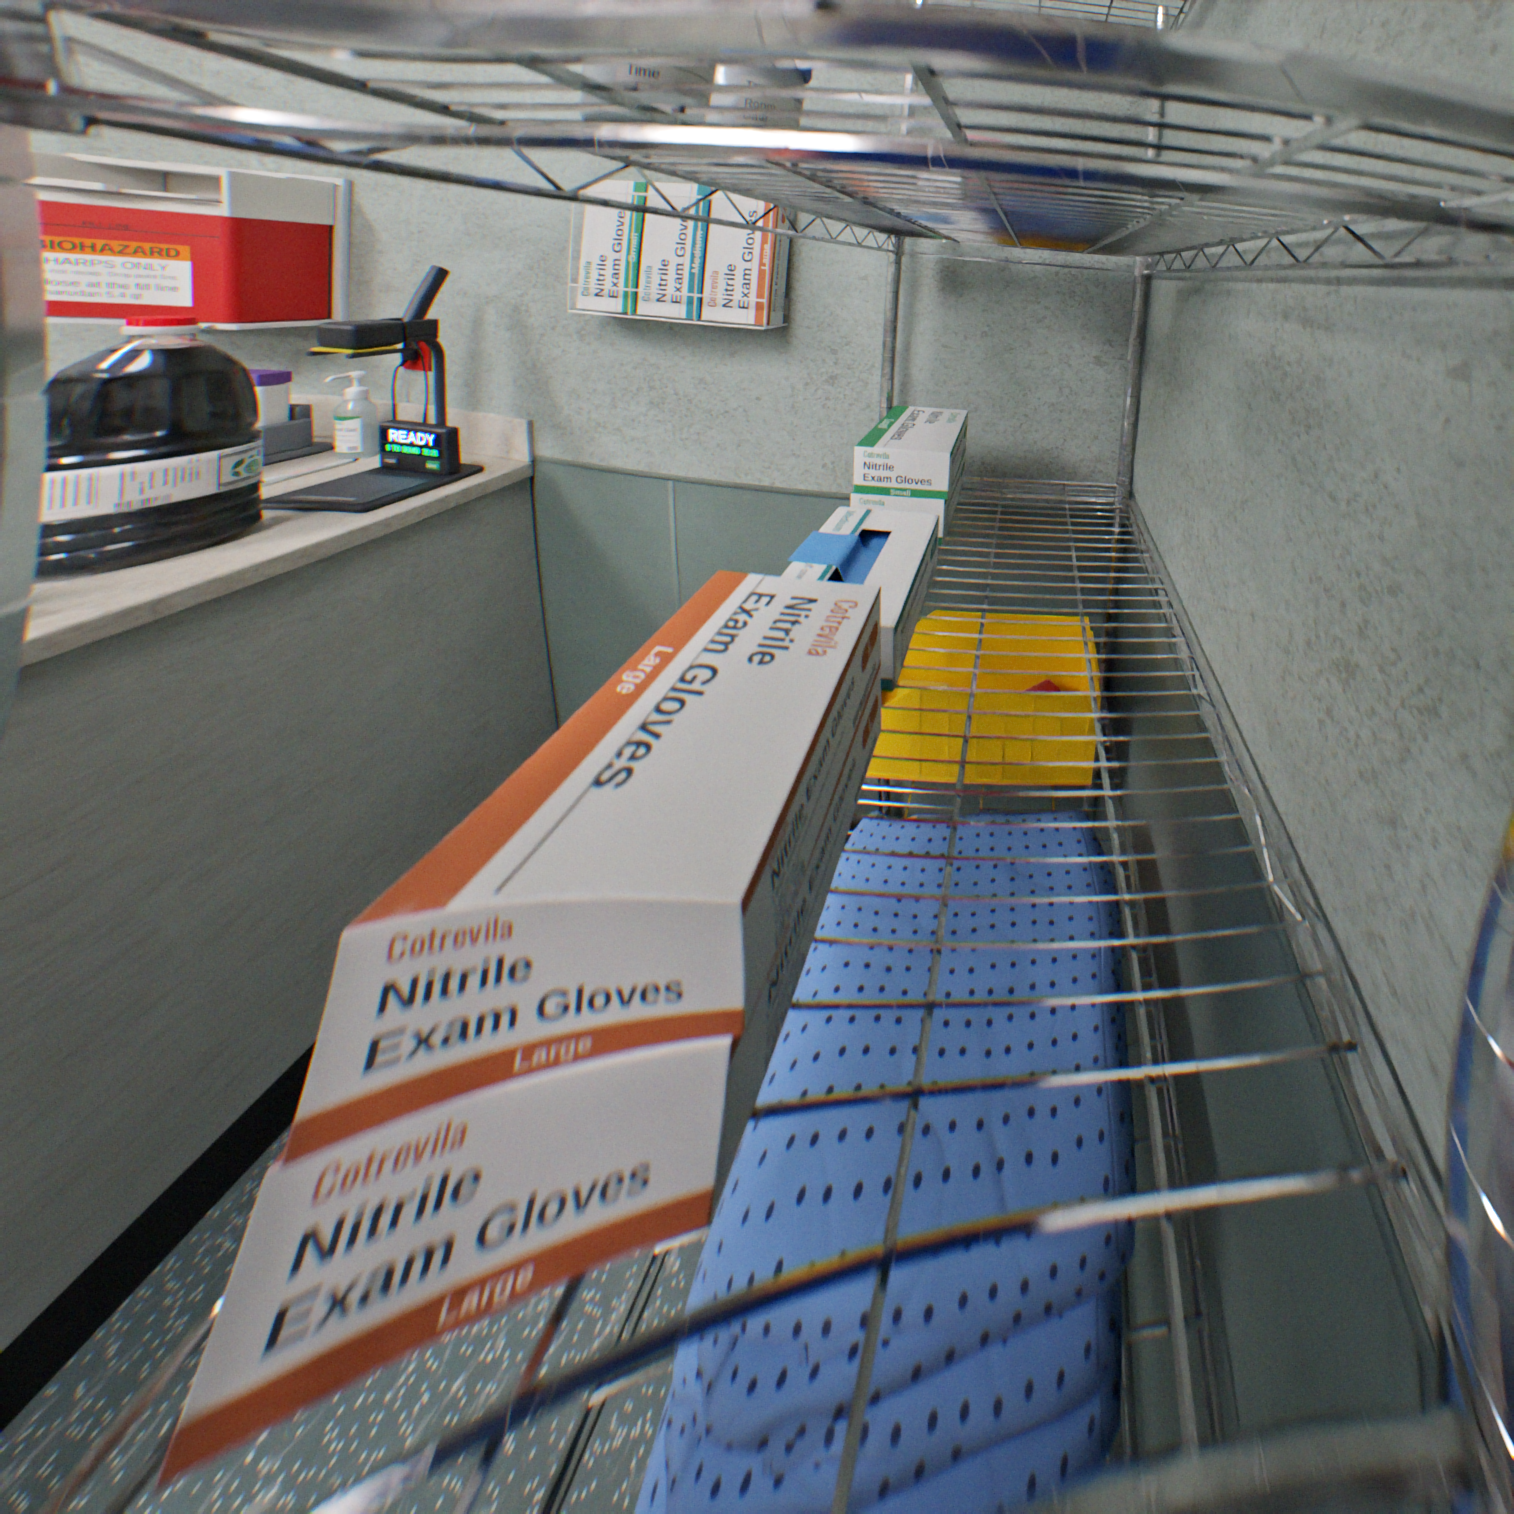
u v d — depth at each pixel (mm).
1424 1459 153
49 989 540
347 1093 150
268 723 601
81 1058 565
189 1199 654
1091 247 829
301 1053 694
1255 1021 329
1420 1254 199
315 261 875
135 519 555
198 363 576
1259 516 470
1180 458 732
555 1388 153
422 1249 157
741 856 178
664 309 924
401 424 807
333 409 915
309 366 920
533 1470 550
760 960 174
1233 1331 336
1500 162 234
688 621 318
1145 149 1003
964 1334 298
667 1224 164
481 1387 576
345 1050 149
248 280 803
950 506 795
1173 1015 482
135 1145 610
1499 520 218
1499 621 208
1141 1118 544
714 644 302
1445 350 266
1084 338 1078
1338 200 124
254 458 613
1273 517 443
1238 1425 331
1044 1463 299
